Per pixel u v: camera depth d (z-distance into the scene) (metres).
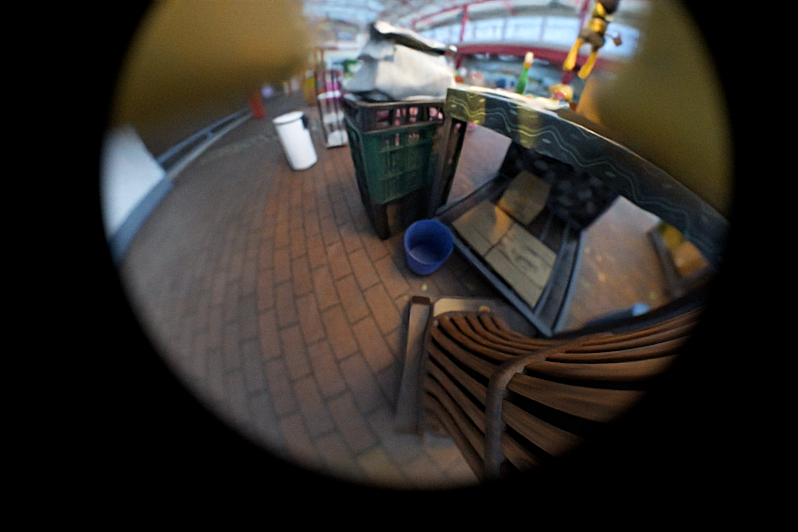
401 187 0.716
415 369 0.313
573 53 0.250
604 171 0.196
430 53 0.558
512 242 0.776
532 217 0.830
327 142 1.833
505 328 0.320
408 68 0.453
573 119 0.263
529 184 0.939
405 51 0.417
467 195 1.126
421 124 0.570
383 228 0.807
